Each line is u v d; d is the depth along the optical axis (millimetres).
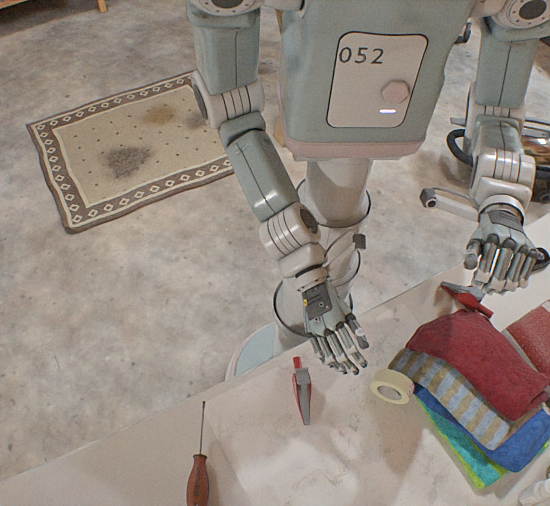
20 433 1297
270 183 606
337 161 632
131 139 2030
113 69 2354
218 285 1629
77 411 1351
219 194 1868
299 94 518
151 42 2514
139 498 564
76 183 1870
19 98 2208
